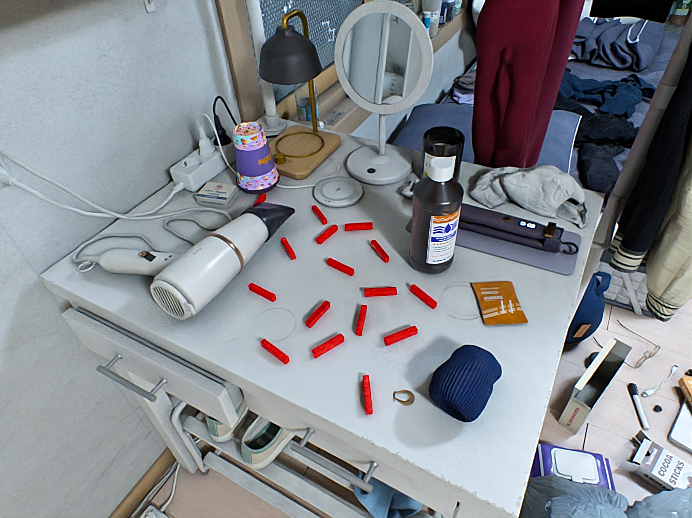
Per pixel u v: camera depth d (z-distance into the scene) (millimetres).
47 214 778
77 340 907
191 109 977
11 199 722
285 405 597
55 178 771
